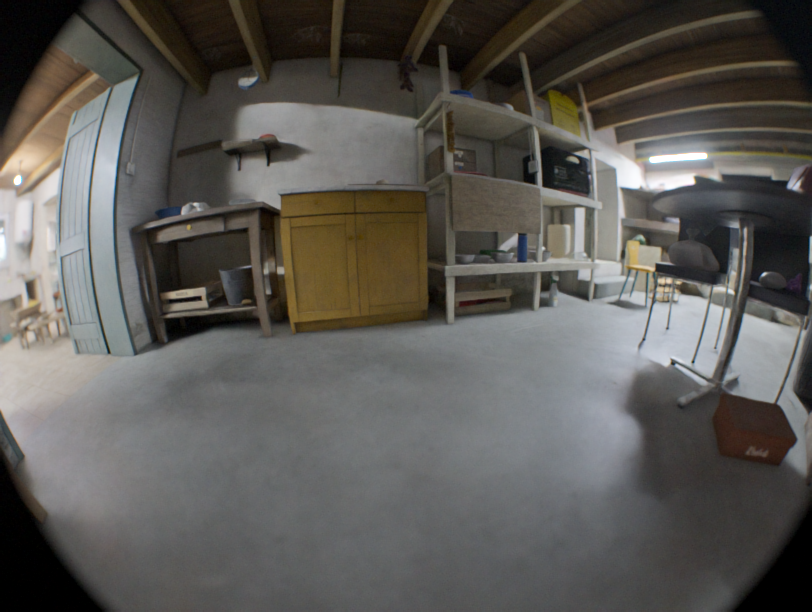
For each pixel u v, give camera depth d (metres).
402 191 1.412
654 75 0.836
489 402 0.783
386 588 0.225
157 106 0.794
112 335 0.780
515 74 1.649
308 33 1.038
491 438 0.615
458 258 1.544
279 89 1.352
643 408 0.589
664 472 0.327
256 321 1.640
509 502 0.402
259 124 1.387
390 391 0.870
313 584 0.211
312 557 0.268
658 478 0.320
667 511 0.223
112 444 0.296
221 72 1.111
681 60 0.540
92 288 0.672
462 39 1.252
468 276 2.179
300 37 1.059
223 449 0.492
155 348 1.021
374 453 0.574
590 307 1.825
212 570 0.158
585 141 1.621
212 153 1.313
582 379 0.845
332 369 1.020
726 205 0.356
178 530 0.202
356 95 1.557
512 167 2.090
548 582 0.197
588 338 1.226
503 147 2.020
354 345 1.275
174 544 0.164
